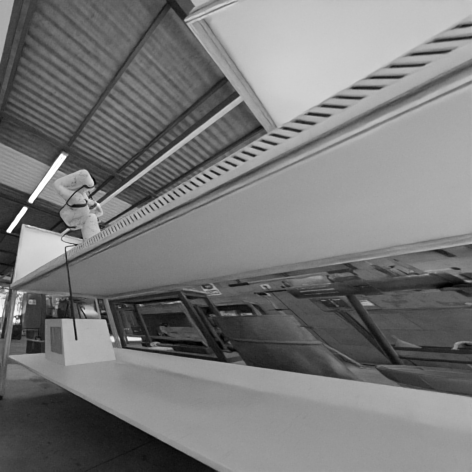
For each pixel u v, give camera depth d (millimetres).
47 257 1783
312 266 743
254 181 306
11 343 3346
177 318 3320
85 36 1370
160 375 640
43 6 1251
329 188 353
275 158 279
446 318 1541
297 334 859
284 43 533
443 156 286
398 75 190
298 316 2191
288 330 875
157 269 879
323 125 228
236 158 299
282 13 466
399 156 286
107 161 2353
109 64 1499
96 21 1295
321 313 2064
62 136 2081
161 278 1051
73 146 2189
